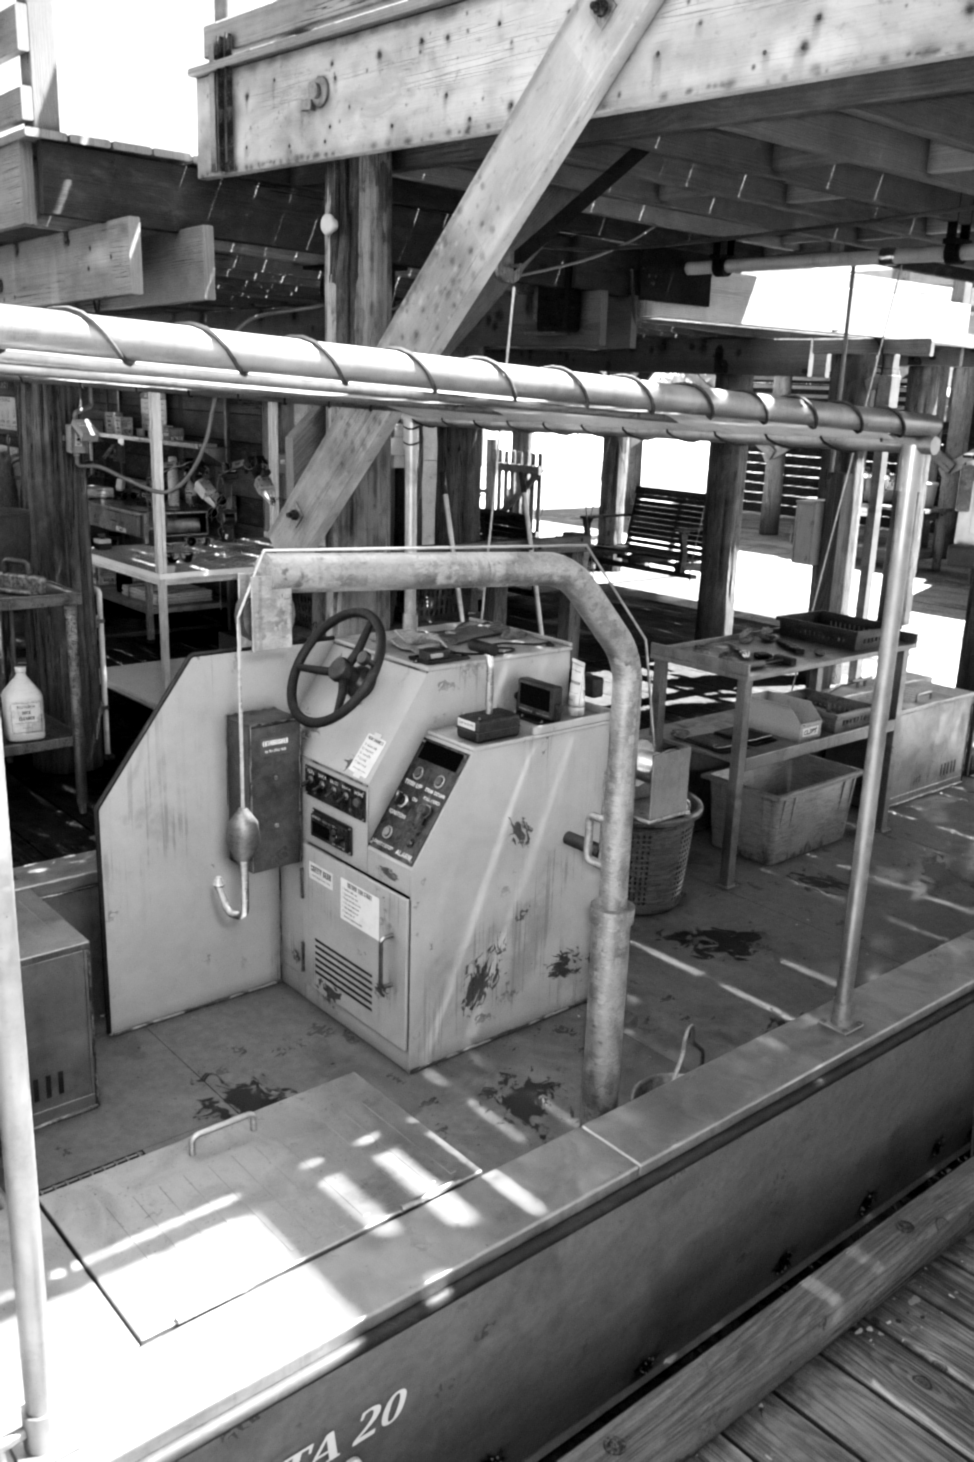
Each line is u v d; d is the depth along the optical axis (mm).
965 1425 2149
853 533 7479
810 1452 2082
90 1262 1831
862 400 7241
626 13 2638
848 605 7618
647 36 2666
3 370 2225
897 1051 2718
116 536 9746
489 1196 2014
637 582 11612
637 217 5176
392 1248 1884
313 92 3585
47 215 4320
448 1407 2015
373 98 3427
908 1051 2761
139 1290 1779
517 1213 1975
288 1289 1791
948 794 5627
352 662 3253
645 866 4127
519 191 2970
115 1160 2792
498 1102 3068
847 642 4721
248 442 8568
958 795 5618
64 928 2930
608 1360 2347
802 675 7778
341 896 3283
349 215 3762
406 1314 1783
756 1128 2388
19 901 3070
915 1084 2870
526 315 5883
